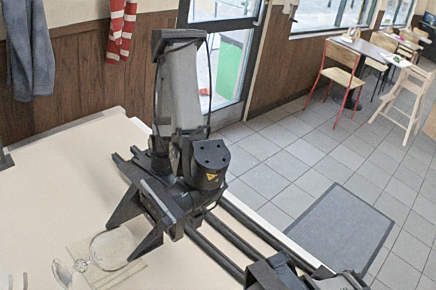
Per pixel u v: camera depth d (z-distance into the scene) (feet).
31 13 3.292
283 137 9.453
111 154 3.068
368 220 7.124
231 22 7.120
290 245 2.622
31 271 1.955
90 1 4.296
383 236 6.756
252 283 1.044
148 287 2.095
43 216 2.378
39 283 1.900
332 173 8.426
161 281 2.155
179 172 1.951
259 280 0.937
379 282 5.698
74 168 2.904
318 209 7.205
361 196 7.830
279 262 1.003
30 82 3.597
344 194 7.774
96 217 2.501
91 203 2.608
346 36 11.093
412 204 7.865
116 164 3.061
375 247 6.452
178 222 1.627
